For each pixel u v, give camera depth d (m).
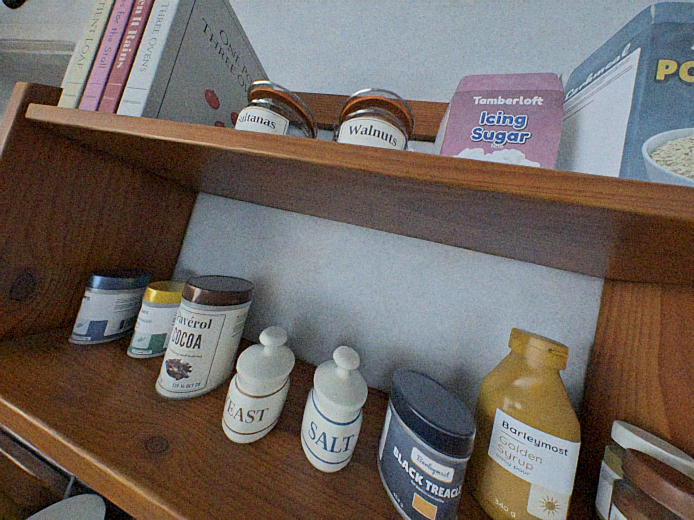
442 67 0.300
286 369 0.174
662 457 0.143
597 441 0.204
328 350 0.287
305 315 0.298
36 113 0.171
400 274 0.279
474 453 0.164
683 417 0.158
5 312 0.190
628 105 0.139
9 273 0.187
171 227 0.327
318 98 0.313
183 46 0.177
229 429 0.153
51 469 0.346
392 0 0.329
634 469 0.127
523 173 0.094
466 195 0.109
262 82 0.176
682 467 0.138
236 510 0.116
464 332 0.257
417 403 0.151
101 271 0.231
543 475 0.137
